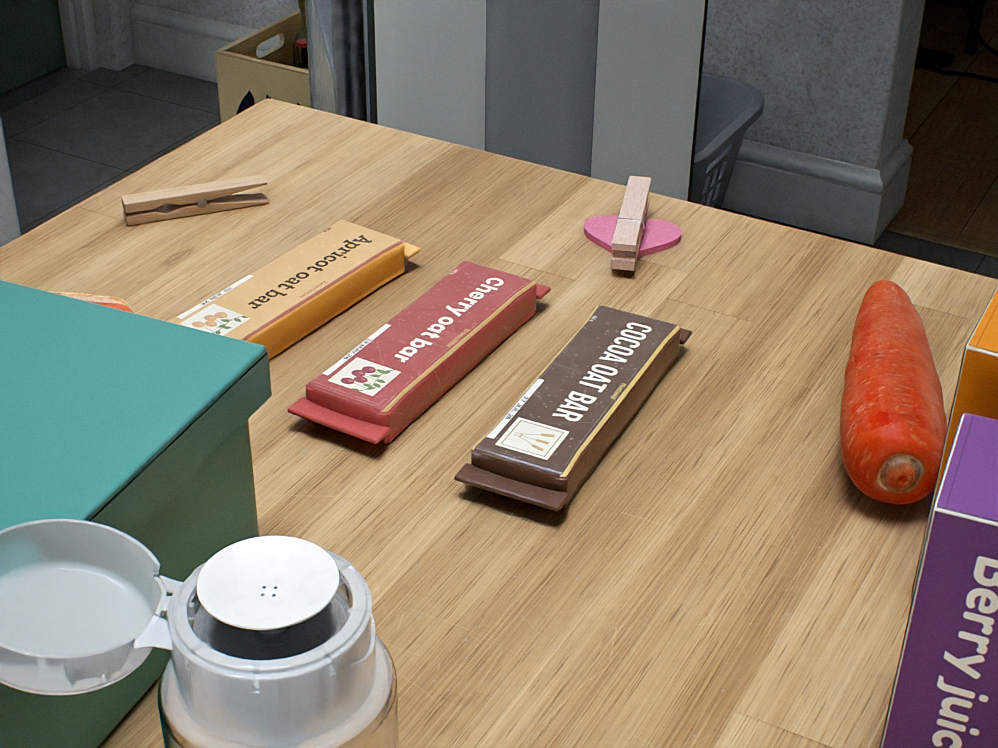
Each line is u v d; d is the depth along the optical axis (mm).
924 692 438
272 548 348
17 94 3184
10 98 3166
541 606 526
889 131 2633
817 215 2714
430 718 481
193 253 734
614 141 1631
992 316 489
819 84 2611
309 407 608
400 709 484
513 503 575
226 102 2815
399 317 652
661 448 606
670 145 1646
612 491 582
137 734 473
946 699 436
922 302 706
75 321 509
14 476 437
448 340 637
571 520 567
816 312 697
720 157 2655
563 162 1614
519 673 499
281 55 2935
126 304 633
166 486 459
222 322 646
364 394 602
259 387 500
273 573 344
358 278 690
